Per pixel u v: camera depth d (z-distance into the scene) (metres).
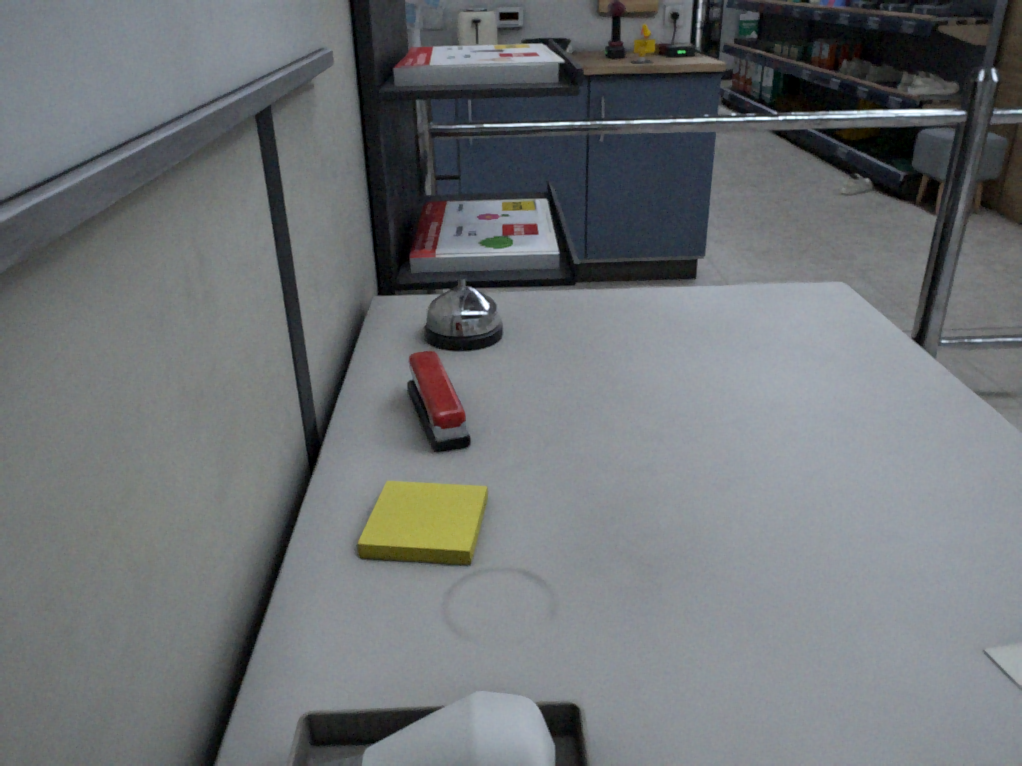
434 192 1.667
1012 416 2.474
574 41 3.667
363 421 0.717
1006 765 0.397
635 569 0.533
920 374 0.776
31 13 0.259
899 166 4.853
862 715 0.425
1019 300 3.316
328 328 0.786
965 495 0.599
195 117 0.387
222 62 0.446
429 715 0.371
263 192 0.574
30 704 0.272
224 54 0.450
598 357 0.825
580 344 0.855
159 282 0.389
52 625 0.287
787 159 5.820
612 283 3.596
